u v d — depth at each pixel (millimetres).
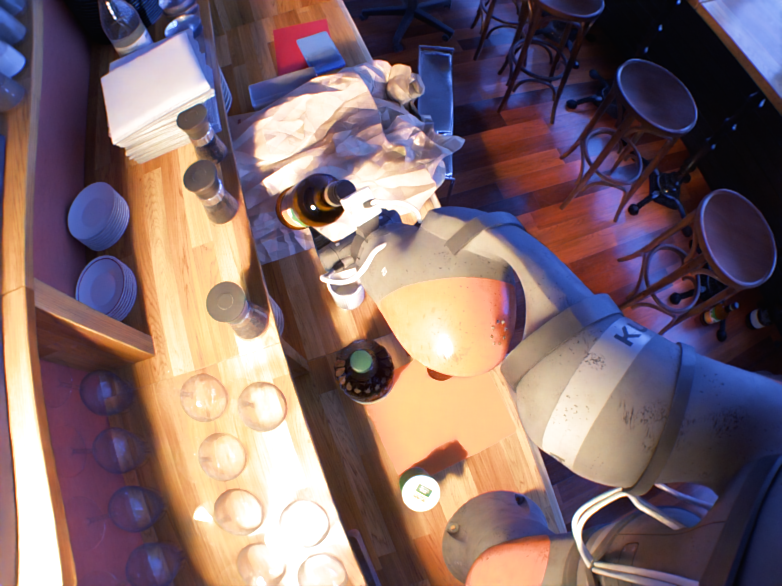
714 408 272
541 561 457
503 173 2280
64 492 483
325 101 932
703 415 272
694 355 295
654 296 1731
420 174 964
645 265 1774
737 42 1193
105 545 518
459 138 991
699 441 274
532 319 363
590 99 2361
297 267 1063
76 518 485
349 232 1080
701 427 272
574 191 2075
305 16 1330
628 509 1777
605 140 2370
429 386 982
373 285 502
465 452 939
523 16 1981
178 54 695
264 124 943
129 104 661
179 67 684
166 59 692
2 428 330
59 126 740
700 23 1822
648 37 1839
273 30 1307
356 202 535
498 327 426
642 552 307
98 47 947
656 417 278
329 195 583
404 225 528
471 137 2344
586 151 1934
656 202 2198
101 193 731
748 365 1979
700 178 2324
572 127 2388
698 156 1849
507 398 978
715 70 1850
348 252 588
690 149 2351
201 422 681
